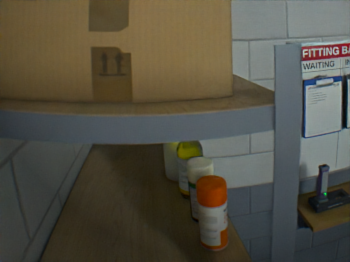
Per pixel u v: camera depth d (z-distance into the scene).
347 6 1.402
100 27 0.277
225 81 0.322
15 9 0.241
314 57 1.307
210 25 0.324
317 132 1.197
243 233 1.117
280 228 0.257
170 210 0.545
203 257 0.383
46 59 0.249
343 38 1.372
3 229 0.238
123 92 0.276
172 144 0.719
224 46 0.327
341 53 1.340
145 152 0.903
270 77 1.268
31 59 0.242
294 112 0.283
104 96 0.267
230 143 1.186
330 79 1.248
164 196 0.610
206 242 0.409
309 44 1.306
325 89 1.242
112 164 0.769
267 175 1.193
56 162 0.527
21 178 0.342
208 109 0.266
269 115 0.275
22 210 0.311
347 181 1.266
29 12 0.248
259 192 1.171
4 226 0.243
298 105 0.285
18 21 0.241
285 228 0.258
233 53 1.251
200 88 0.309
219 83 0.318
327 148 1.255
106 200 0.552
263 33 1.291
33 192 0.371
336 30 1.369
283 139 0.274
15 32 0.238
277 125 0.274
